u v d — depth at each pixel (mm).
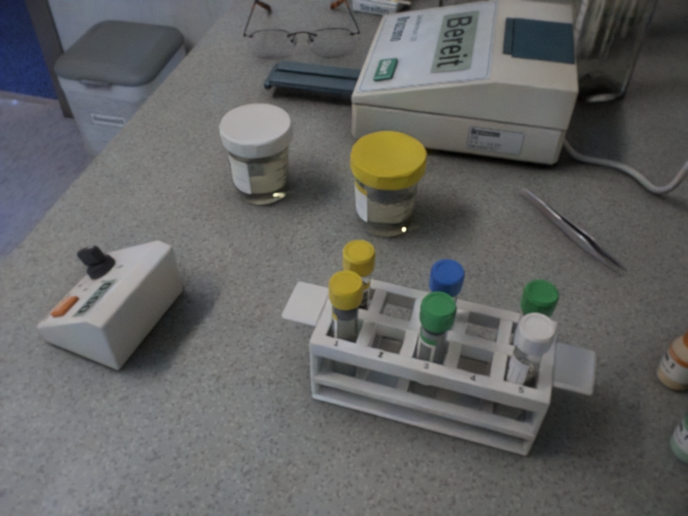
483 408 409
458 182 606
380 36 681
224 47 782
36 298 503
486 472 407
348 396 440
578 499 395
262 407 438
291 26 821
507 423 402
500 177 612
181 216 570
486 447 419
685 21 842
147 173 612
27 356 465
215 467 407
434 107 594
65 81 1719
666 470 408
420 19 689
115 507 389
